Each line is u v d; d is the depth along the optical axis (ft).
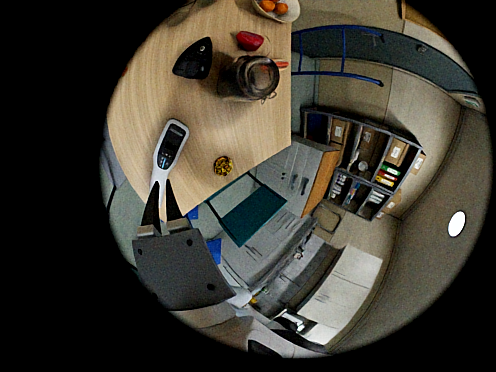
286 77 1.337
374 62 3.203
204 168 0.974
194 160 0.858
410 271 2.063
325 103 6.064
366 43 1.762
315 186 3.741
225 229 1.628
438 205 2.730
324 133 7.114
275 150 1.789
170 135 0.495
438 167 3.268
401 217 5.942
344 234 5.915
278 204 2.137
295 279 3.950
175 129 0.515
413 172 3.604
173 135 0.515
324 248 5.306
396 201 4.743
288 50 1.108
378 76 3.634
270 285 3.604
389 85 3.544
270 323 0.456
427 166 3.784
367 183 5.383
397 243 4.702
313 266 4.513
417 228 3.703
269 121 1.464
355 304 2.012
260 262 3.320
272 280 3.801
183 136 0.586
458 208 1.230
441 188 2.906
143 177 0.415
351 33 1.466
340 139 5.397
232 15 0.354
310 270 4.341
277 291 3.364
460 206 1.142
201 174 0.961
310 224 4.616
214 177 1.105
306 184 3.605
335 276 3.358
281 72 1.234
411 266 2.258
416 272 1.661
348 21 0.977
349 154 6.748
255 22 0.571
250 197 2.182
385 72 3.306
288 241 4.112
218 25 0.362
